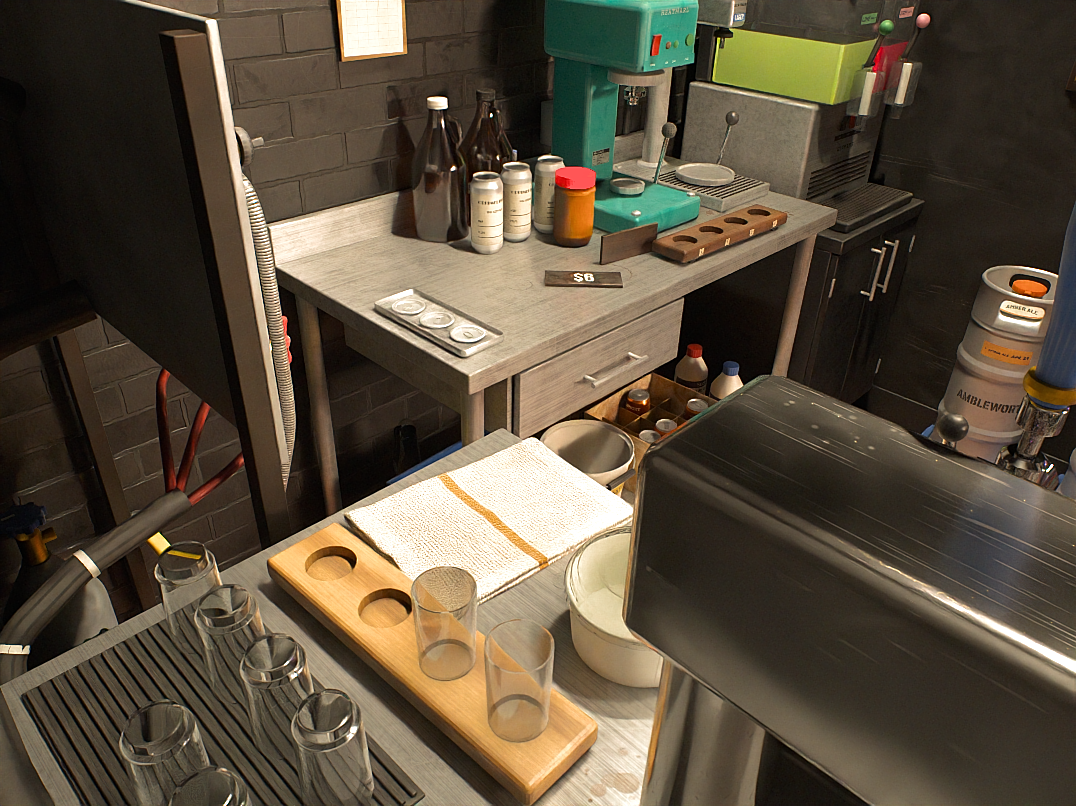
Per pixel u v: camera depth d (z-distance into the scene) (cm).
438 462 107.3
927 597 30.0
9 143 122.6
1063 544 32.3
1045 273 225.3
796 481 35.3
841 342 242.2
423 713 73.2
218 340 95.3
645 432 211.8
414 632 78.5
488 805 67.6
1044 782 28.6
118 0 81.5
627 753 72.1
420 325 143.3
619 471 194.0
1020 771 29.1
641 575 40.1
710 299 250.5
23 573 128.9
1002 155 233.9
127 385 156.0
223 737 71.8
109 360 151.7
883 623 31.0
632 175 214.4
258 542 194.0
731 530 34.8
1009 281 244.6
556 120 192.6
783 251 227.1
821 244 218.4
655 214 182.3
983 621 28.9
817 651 33.8
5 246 132.4
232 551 189.5
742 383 253.5
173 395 163.6
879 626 31.2
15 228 132.4
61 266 131.4
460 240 179.3
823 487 35.0
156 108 84.3
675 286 164.0
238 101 150.0
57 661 78.7
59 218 122.6
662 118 213.1
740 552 34.9
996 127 232.4
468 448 110.2
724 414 39.6
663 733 47.4
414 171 184.2
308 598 82.2
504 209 175.7
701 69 230.8
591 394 157.7
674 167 220.3
